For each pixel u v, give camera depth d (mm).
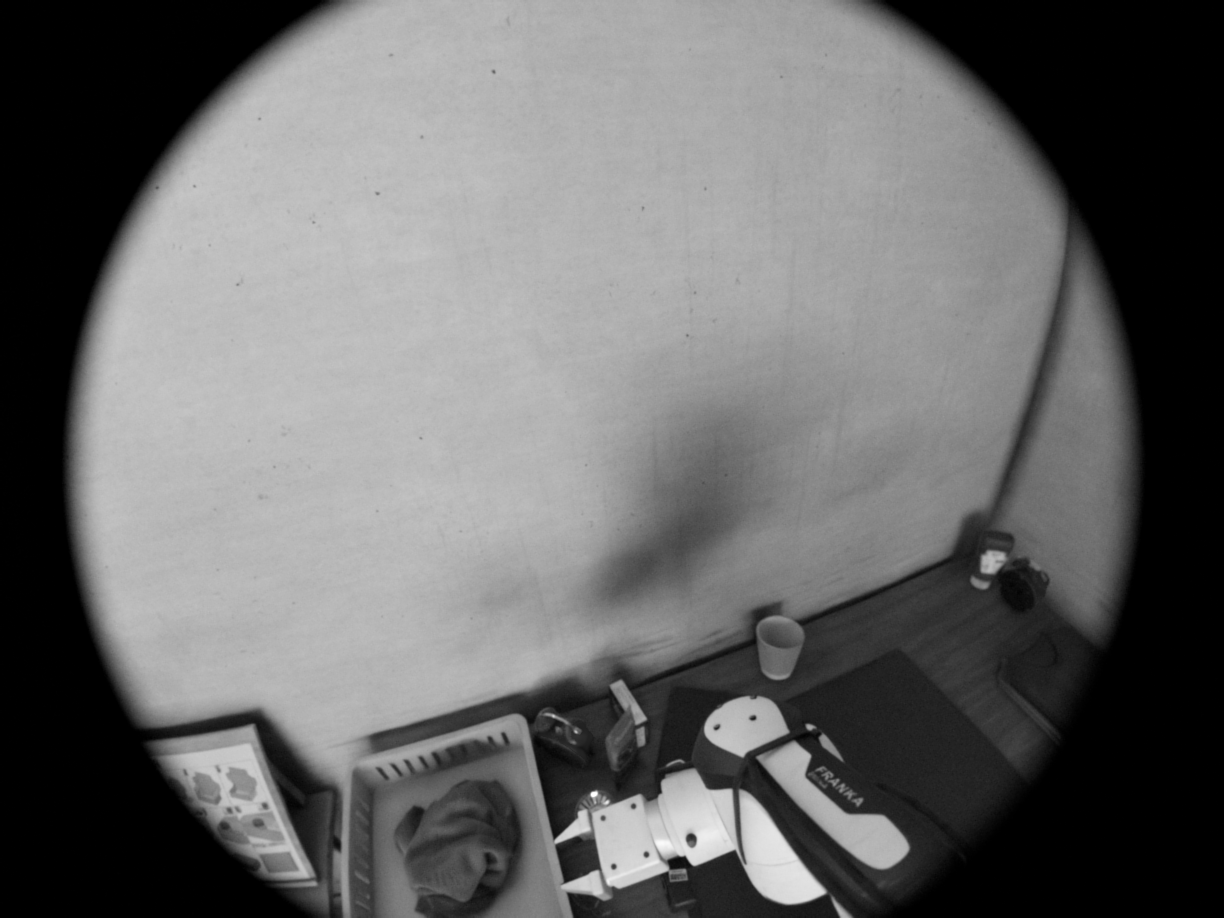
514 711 990
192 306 489
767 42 541
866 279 758
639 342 687
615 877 415
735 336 732
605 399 713
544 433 708
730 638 1107
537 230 575
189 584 637
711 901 670
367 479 655
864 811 246
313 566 690
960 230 771
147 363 496
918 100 633
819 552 1060
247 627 701
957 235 774
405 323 578
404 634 802
